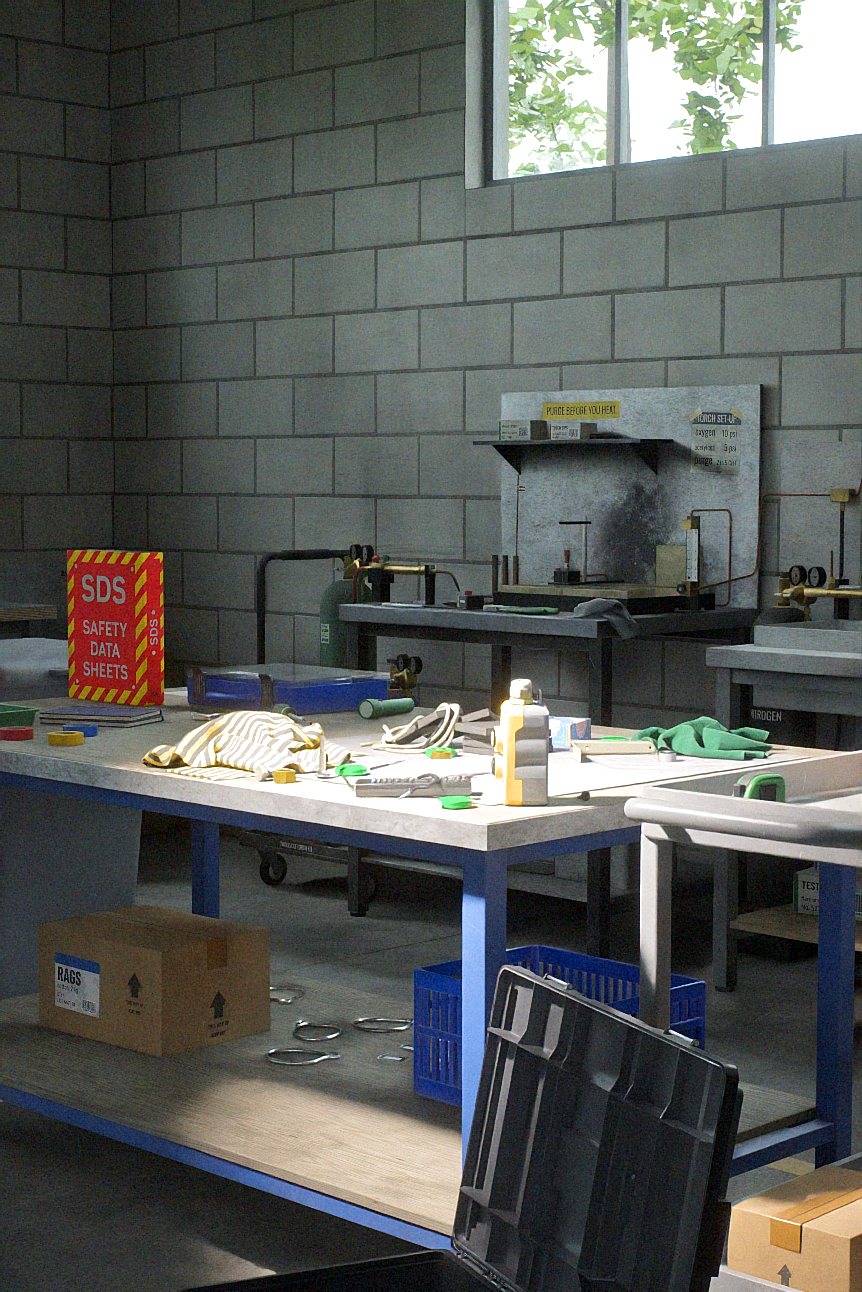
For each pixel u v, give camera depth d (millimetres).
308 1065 3986
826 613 5981
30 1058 4033
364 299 7202
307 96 7345
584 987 5514
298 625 7511
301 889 6816
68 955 4195
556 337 6629
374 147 7136
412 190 7023
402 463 7119
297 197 7407
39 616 7081
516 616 5848
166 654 7884
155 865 7232
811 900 5533
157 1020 4037
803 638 5356
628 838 3279
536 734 3109
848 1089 3718
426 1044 3770
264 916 6396
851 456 5899
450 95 6884
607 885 5751
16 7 7788
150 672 4481
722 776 3175
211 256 7735
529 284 6694
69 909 4892
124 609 4503
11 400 7862
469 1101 3100
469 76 6847
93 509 8141
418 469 7071
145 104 7948
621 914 6437
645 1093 2536
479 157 6898
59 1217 3793
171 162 7861
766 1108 3723
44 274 7932
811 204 5964
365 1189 3295
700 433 6236
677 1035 2491
